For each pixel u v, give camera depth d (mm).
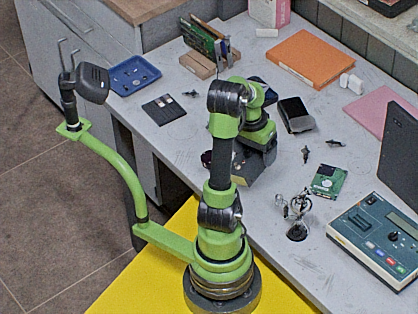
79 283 2745
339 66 2253
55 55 2975
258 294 1839
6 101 3390
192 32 2276
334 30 2363
